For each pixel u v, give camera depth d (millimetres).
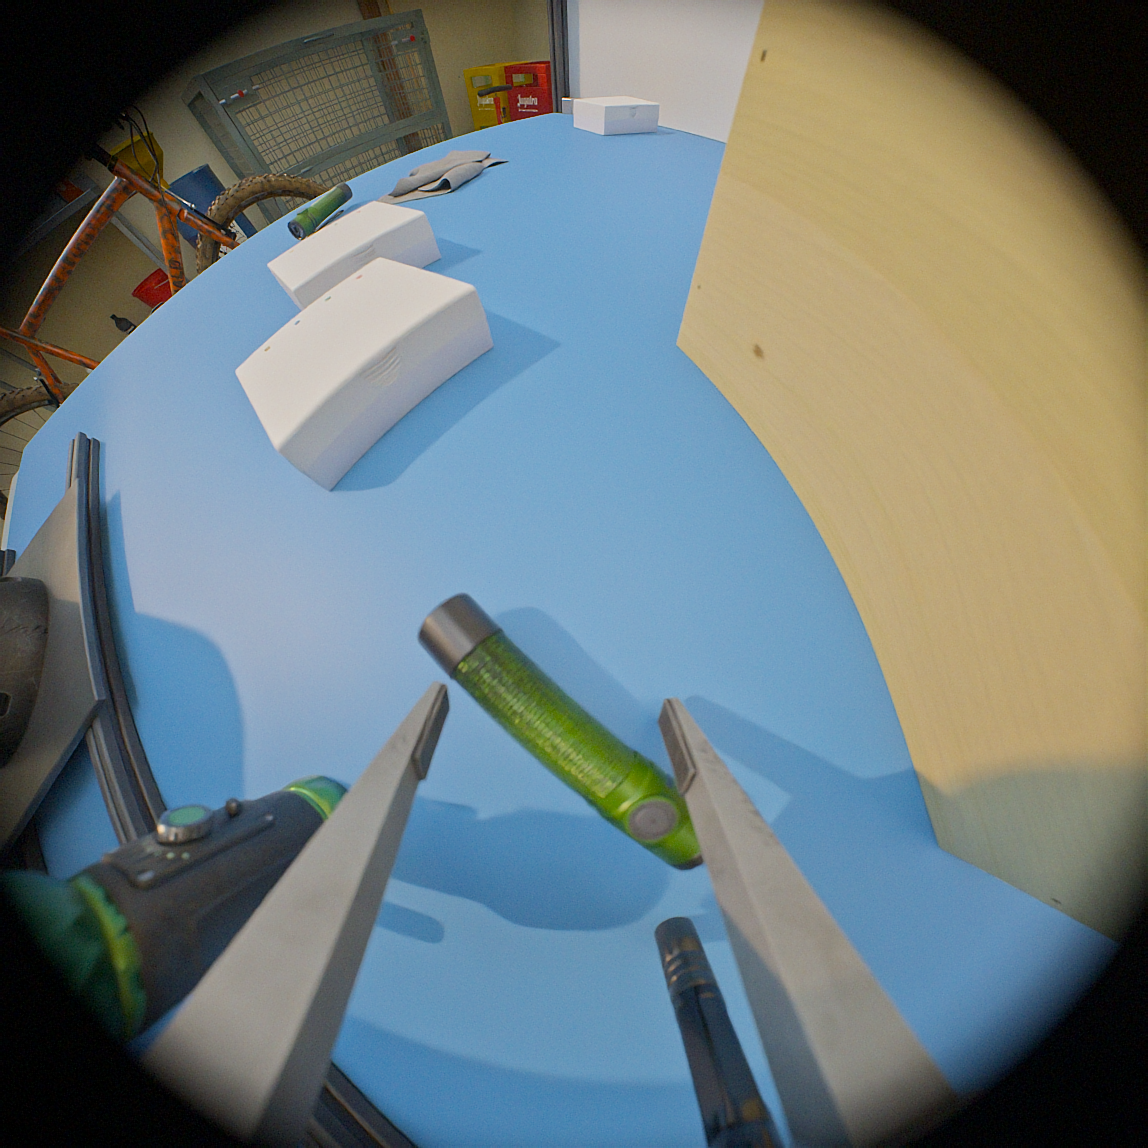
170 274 451
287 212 912
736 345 120
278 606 130
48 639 101
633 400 148
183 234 798
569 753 89
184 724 115
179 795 105
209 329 208
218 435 162
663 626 125
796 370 99
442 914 97
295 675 122
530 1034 81
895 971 78
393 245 161
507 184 244
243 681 121
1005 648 58
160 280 849
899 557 92
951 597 74
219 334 202
